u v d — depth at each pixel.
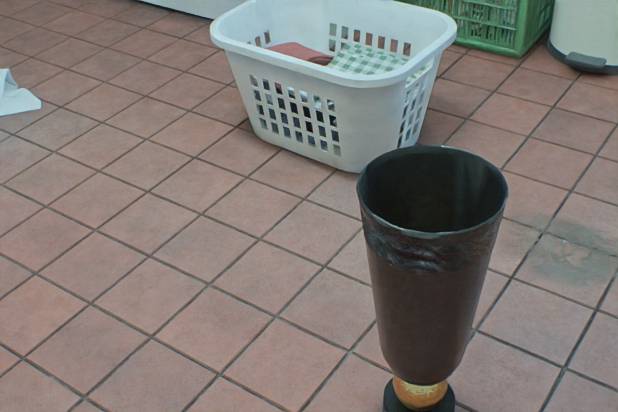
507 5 1.982
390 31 1.753
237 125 1.854
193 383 1.229
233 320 1.336
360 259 1.444
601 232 1.469
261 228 1.534
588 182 1.597
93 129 1.873
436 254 0.852
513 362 1.229
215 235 1.523
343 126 1.579
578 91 1.895
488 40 2.065
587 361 1.222
